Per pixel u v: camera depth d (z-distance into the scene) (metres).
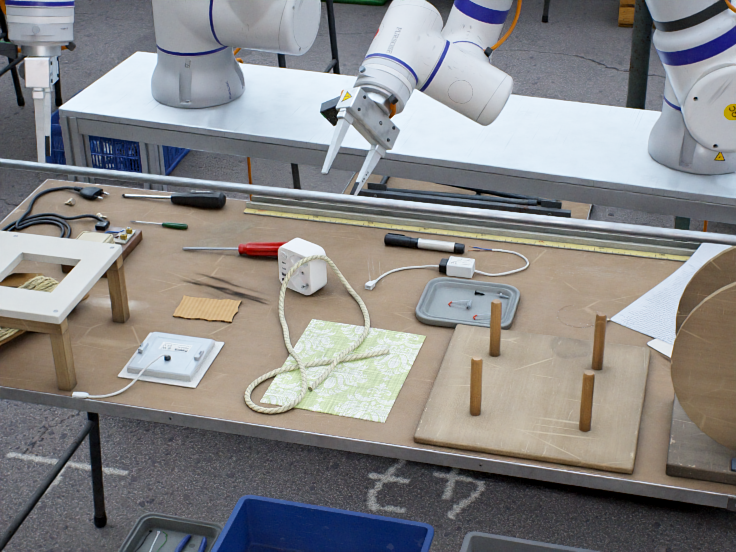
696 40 2.136
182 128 2.662
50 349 1.971
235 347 1.967
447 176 2.513
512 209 3.891
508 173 2.464
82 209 2.368
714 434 1.680
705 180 2.399
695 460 1.685
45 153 2.036
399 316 2.035
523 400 1.818
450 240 2.244
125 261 2.200
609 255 2.190
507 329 1.998
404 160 2.525
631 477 1.689
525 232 2.235
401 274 2.147
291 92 2.796
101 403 1.855
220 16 2.611
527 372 1.877
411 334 1.987
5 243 1.994
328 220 2.308
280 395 1.856
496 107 2.258
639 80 4.136
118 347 1.973
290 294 2.098
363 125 2.192
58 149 4.196
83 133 2.754
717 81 2.155
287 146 2.602
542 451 1.719
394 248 2.223
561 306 2.053
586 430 1.753
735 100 2.168
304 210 2.326
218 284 2.129
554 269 2.153
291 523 2.640
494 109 2.259
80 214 2.351
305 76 2.874
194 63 2.699
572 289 2.097
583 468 1.706
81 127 2.748
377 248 2.224
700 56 2.149
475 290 2.082
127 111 2.721
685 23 2.138
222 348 1.966
